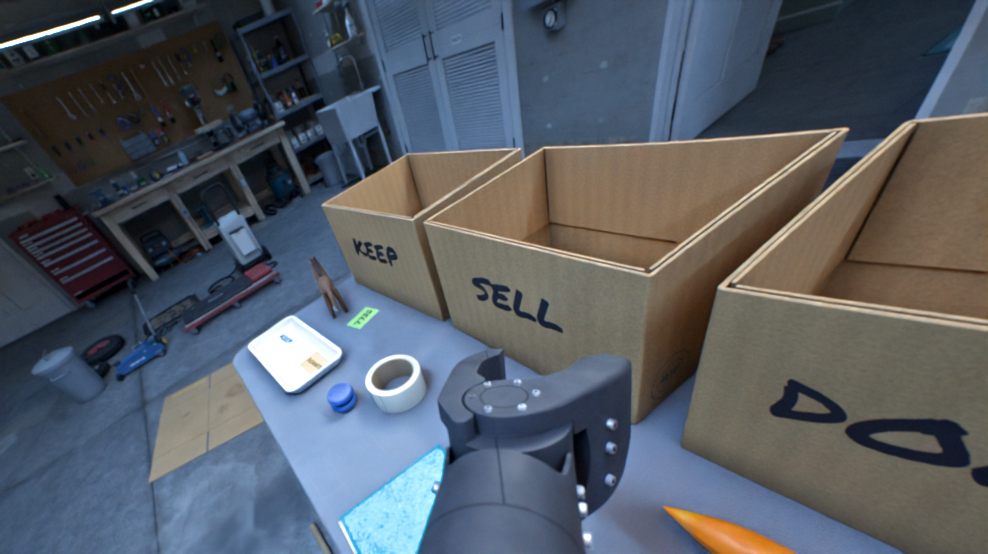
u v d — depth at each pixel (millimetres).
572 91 2631
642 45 2222
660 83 2249
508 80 2932
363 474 611
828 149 438
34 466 2425
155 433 2234
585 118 2661
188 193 5116
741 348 351
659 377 488
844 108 2228
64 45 4111
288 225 4481
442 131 3809
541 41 2615
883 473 333
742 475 434
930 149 411
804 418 348
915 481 322
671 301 417
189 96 4467
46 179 4244
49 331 4618
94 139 4442
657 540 417
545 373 620
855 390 310
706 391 403
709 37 2262
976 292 448
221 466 1830
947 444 293
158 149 4762
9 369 4032
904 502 337
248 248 3580
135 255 4523
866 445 328
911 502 333
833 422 334
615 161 633
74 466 2271
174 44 4500
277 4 4871
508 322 624
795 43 3101
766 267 358
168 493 1820
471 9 2894
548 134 2937
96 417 2627
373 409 711
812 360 318
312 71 5087
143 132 4517
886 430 312
